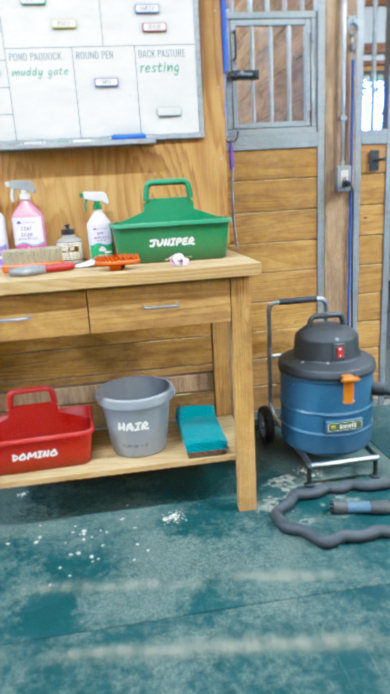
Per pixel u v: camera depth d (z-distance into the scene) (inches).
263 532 69.43
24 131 72.84
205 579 61.57
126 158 76.06
